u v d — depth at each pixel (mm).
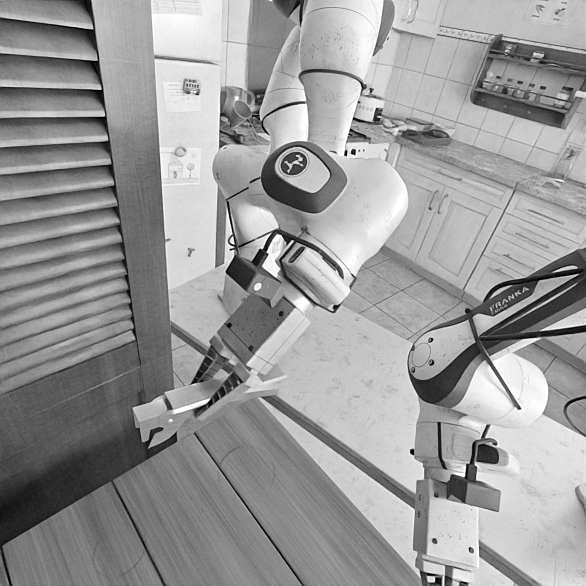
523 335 327
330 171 417
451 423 500
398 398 808
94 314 521
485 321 402
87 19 350
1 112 341
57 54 348
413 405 799
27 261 423
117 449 707
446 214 2563
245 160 744
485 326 399
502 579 998
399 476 662
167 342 651
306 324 440
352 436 712
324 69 497
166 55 1281
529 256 2258
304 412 737
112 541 513
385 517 1075
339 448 713
